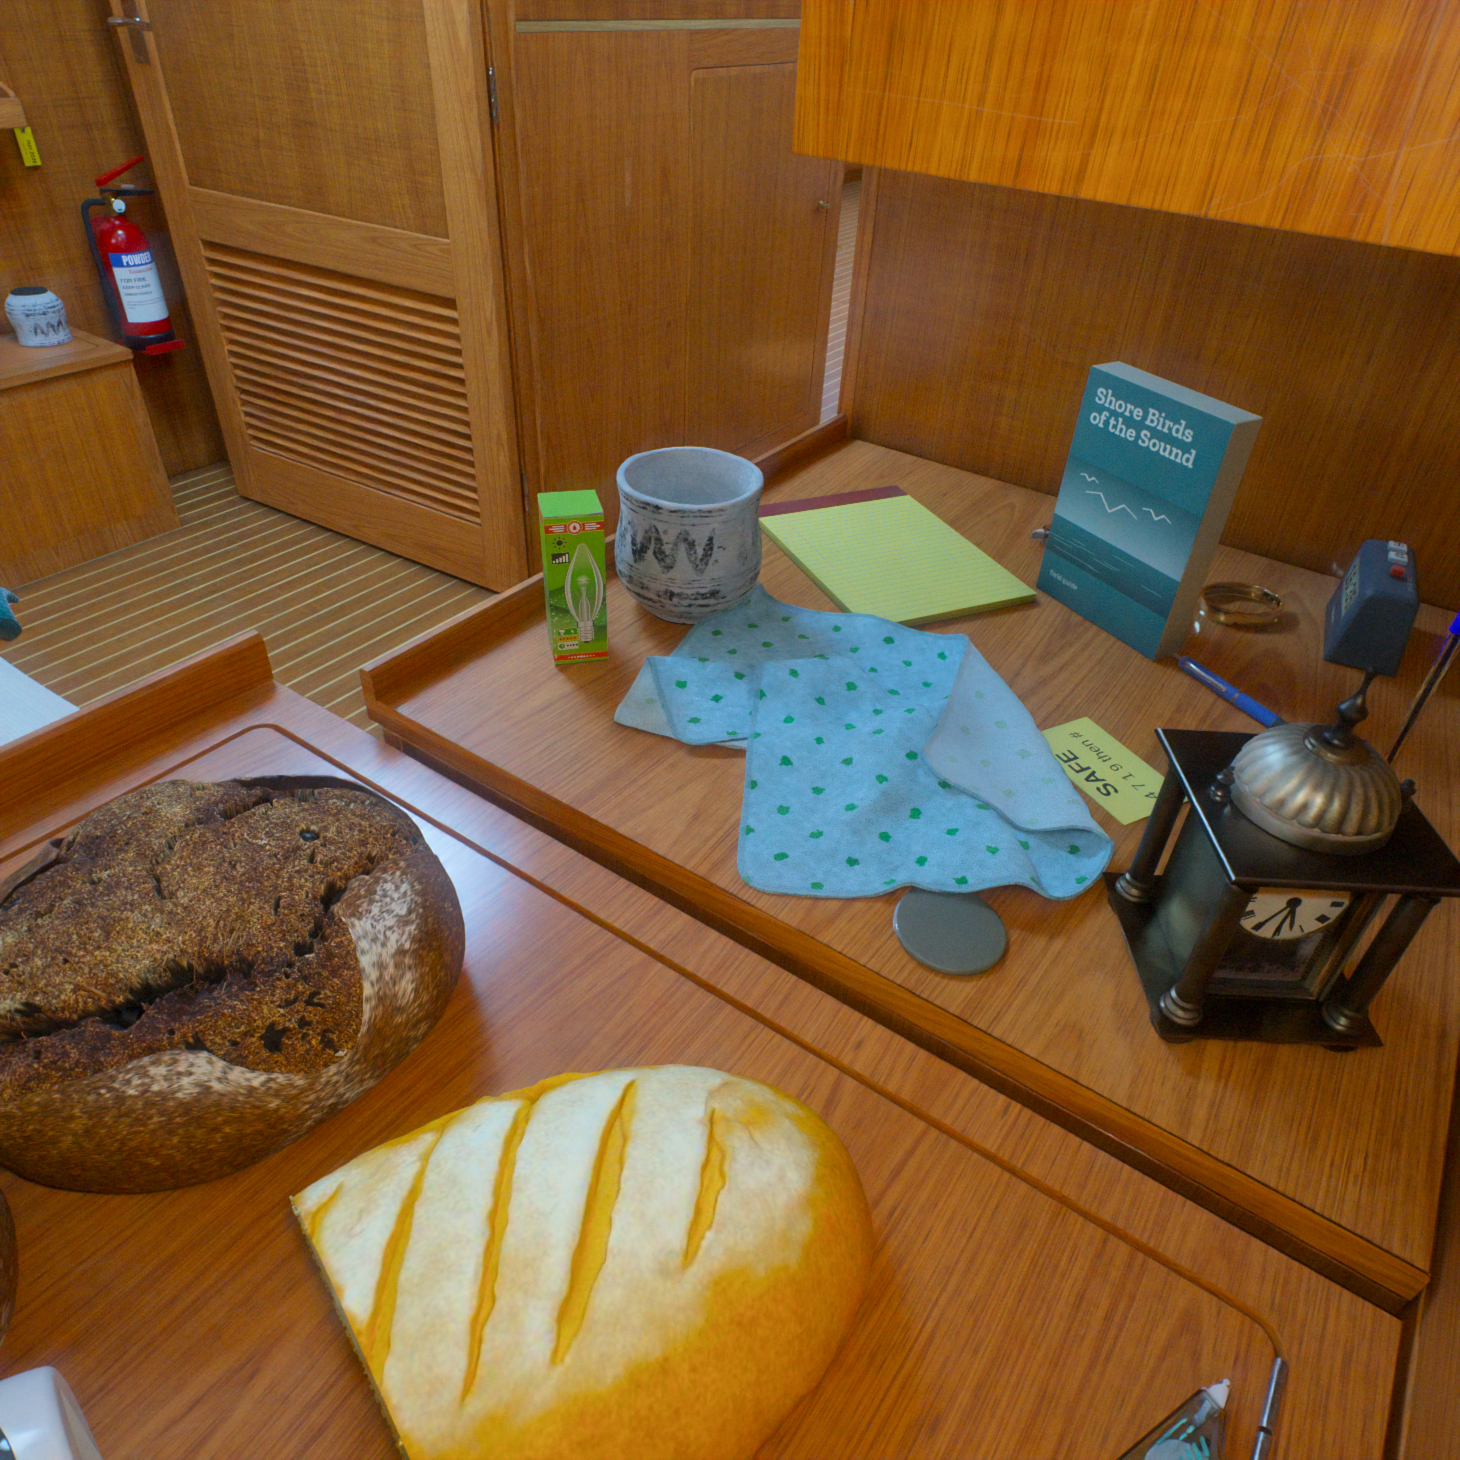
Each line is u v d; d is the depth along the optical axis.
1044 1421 0.360
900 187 0.908
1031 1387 0.369
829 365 3.657
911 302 0.952
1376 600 0.703
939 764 0.593
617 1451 0.300
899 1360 0.374
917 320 0.957
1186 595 0.704
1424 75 0.231
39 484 2.144
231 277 2.206
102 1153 0.375
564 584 0.656
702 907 0.548
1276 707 0.691
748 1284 0.333
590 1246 0.325
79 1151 0.375
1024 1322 0.386
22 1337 0.366
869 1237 0.386
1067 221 0.843
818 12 0.299
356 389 2.174
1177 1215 0.423
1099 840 0.557
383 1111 0.443
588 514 0.632
